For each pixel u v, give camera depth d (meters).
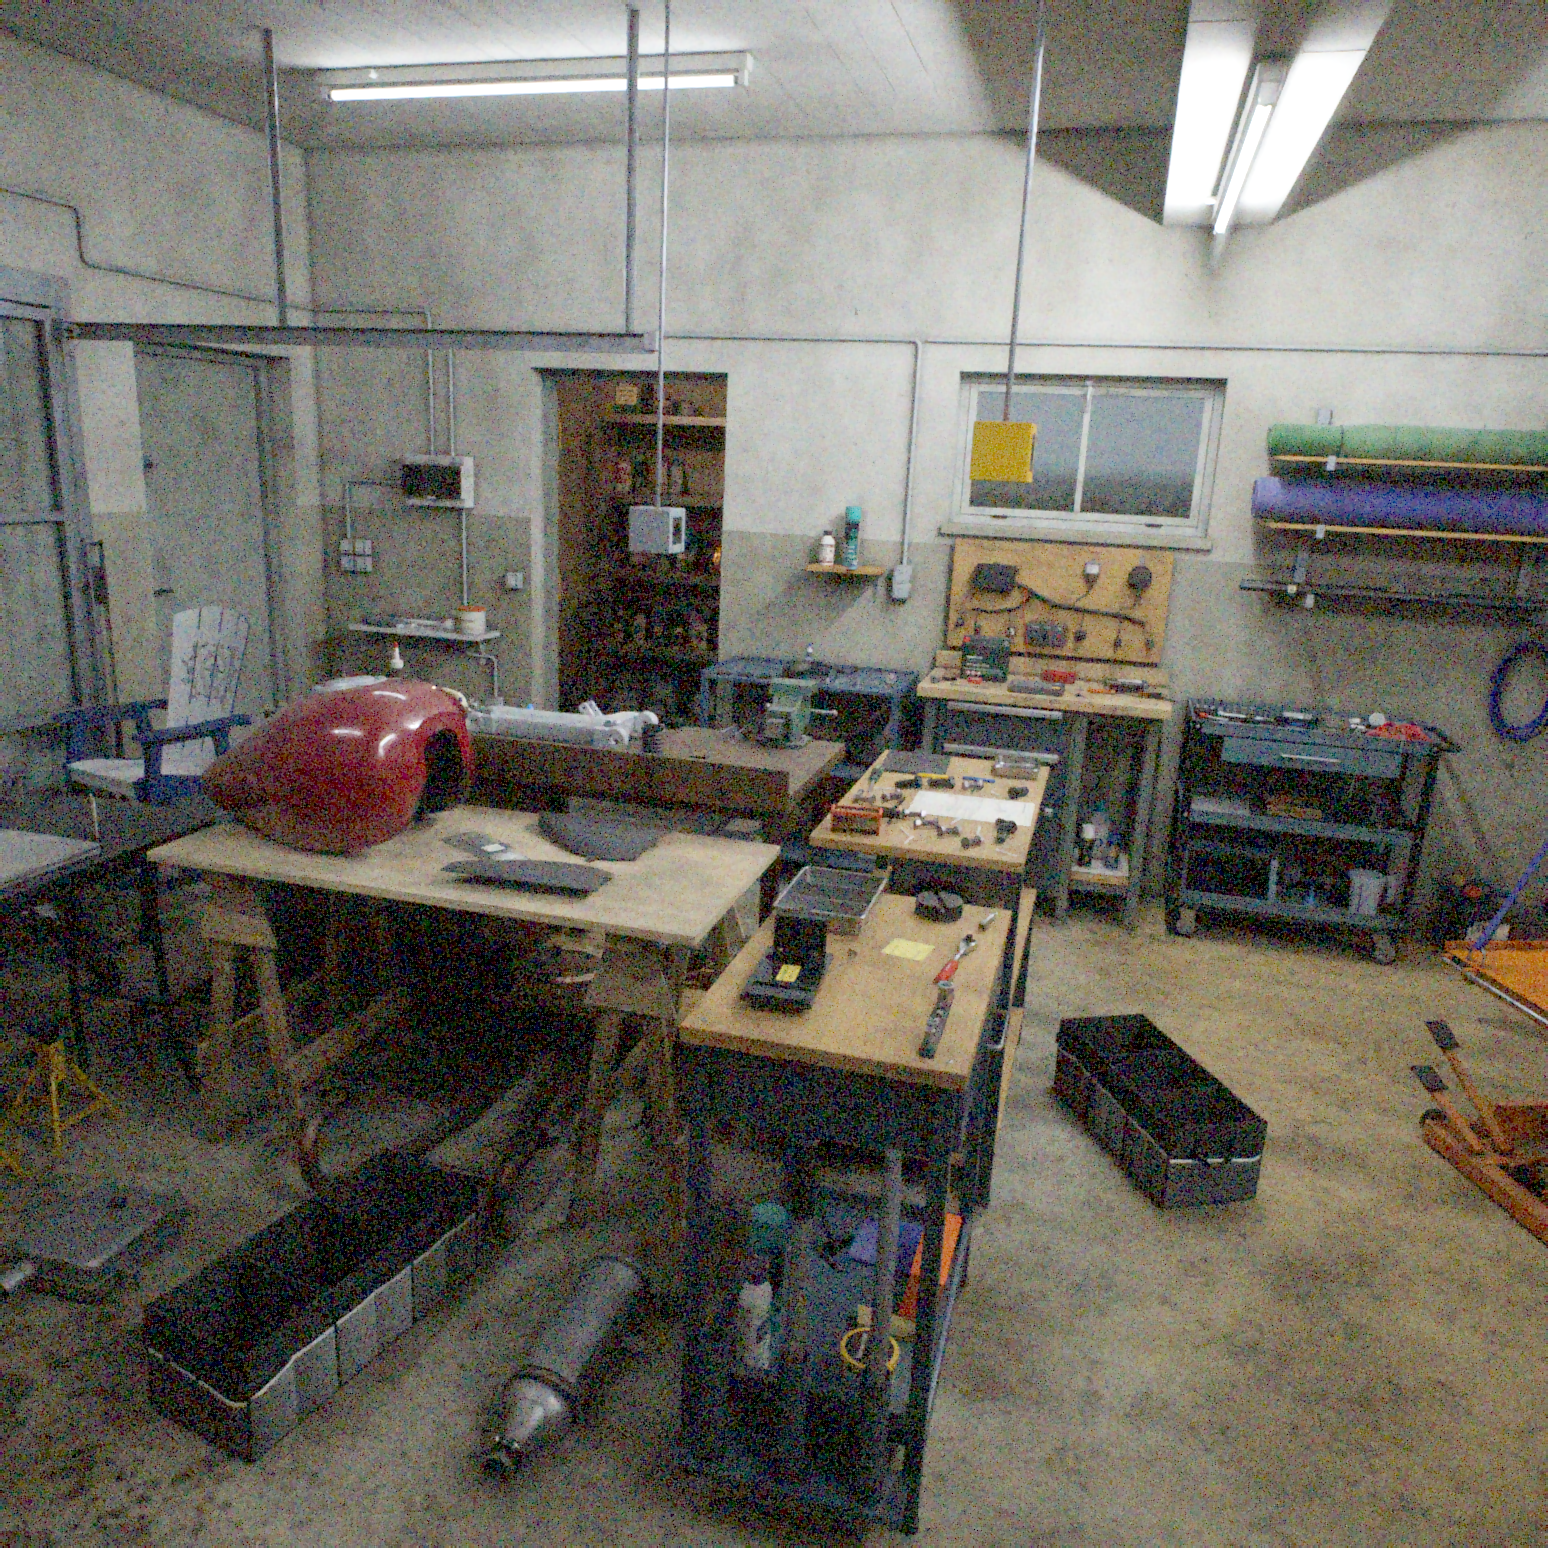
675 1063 3.439
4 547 4.063
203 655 4.398
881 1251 1.767
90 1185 2.762
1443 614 4.446
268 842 2.788
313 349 5.451
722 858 2.825
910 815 2.887
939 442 4.798
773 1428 2.161
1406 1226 2.839
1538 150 4.045
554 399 5.347
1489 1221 2.874
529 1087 3.274
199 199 4.707
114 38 3.875
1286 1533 1.995
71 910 3.096
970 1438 2.160
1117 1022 3.390
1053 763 4.503
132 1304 2.393
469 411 5.320
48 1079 2.904
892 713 4.601
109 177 4.294
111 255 4.339
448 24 3.605
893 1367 2.006
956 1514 2.001
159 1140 2.950
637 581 7.461
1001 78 3.864
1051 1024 3.791
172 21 3.691
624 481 6.991
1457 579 4.407
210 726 4.097
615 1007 2.529
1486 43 3.364
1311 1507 2.048
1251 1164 2.877
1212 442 4.620
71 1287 2.379
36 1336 2.297
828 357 4.841
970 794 3.139
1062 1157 3.058
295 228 5.249
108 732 4.564
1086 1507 2.027
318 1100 3.161
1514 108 3.925
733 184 4.788
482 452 5.348
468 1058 3.413
